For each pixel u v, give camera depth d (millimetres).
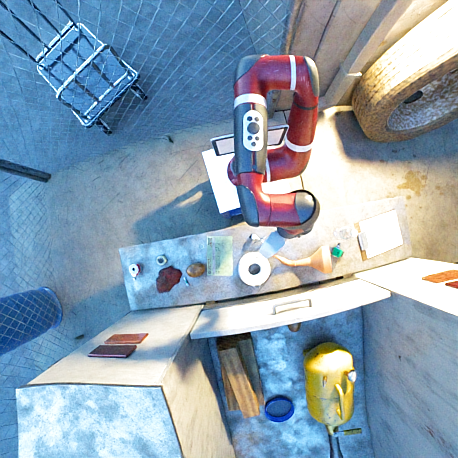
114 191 1886
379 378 913
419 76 927
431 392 618
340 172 1744
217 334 854
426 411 653
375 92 1123
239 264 1188
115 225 1877
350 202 1732
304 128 676
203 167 1830
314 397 883
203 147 1835
